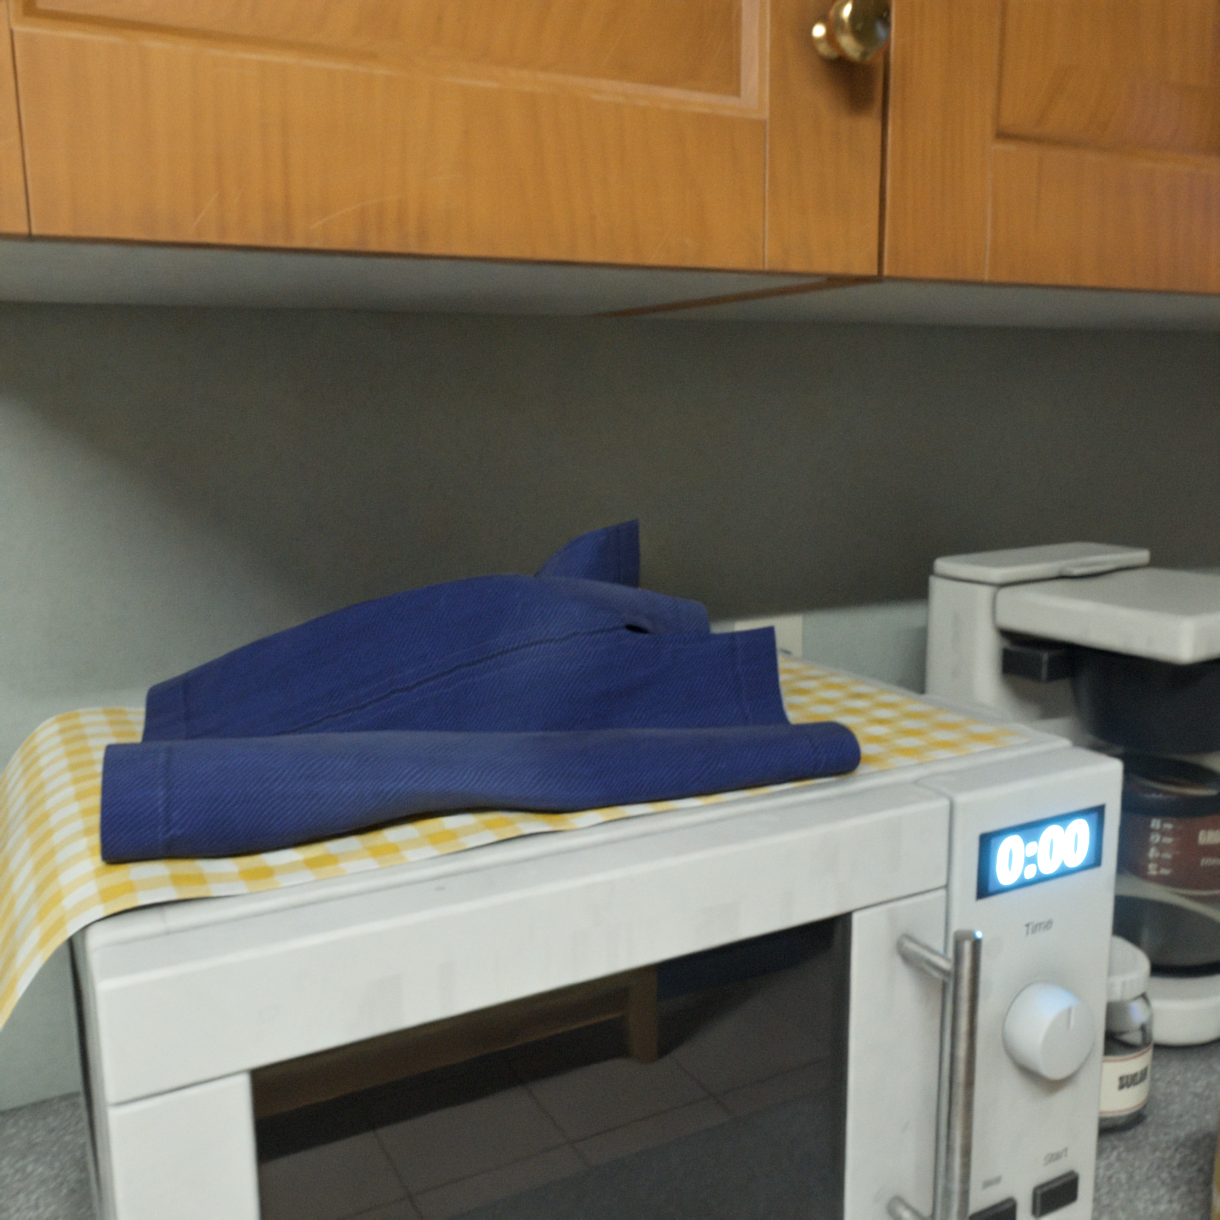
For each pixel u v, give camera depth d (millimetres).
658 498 933
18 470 719
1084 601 819
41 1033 776
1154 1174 694
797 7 556
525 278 588
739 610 986
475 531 865
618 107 522
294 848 472
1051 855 567
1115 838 589
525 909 437
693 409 935
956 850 539
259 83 452
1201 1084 784
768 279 605
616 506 916
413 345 822
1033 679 859
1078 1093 607
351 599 829
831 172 579
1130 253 685
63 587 741
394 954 414
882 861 517
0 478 715
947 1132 508
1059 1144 606
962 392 1063
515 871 454
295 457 796
